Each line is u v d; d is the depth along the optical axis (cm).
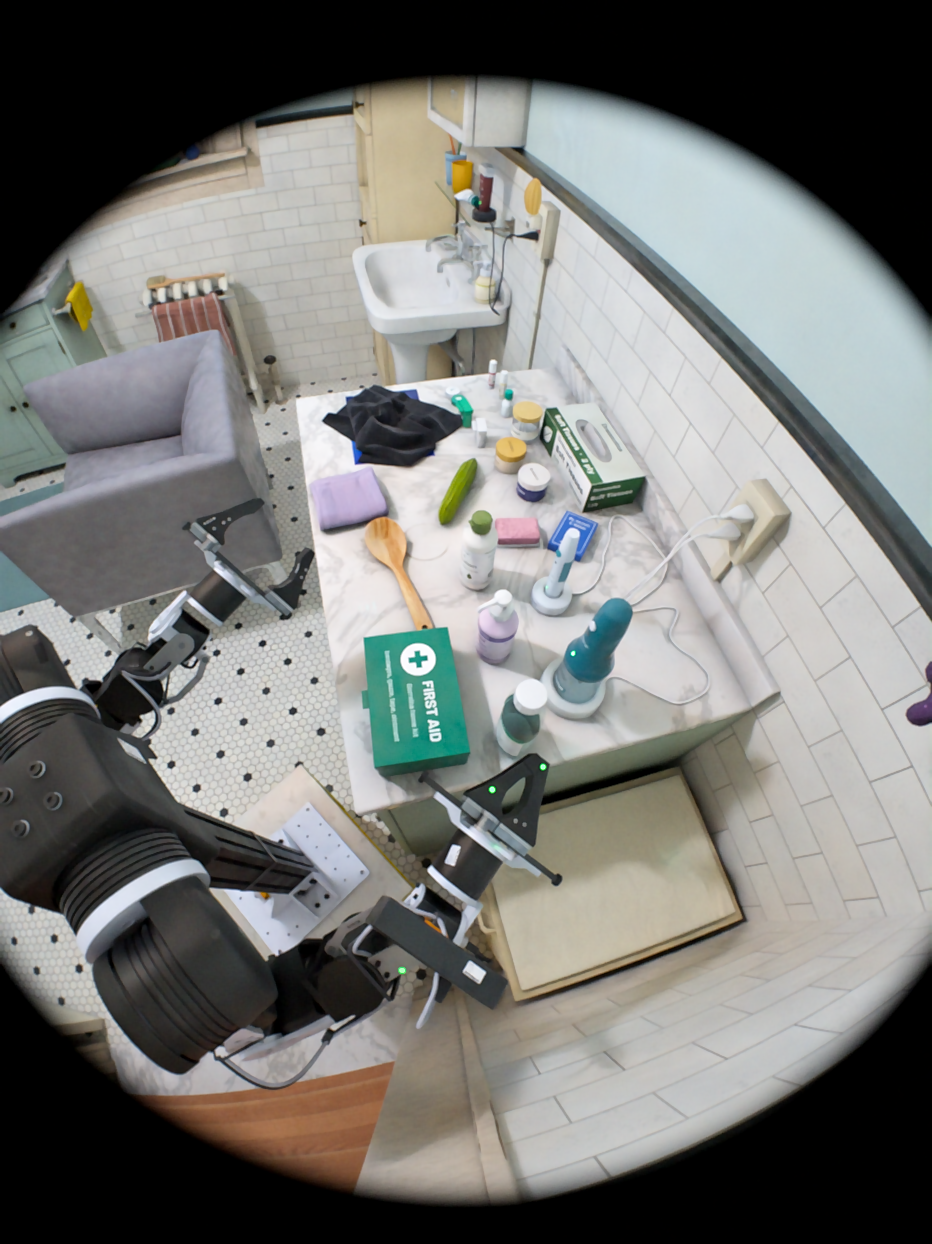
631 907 86.9
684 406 80.0
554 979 80.8
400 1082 55.3
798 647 67.4
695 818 95.1
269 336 222.3
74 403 141.1
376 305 139.2
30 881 28.2
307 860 95.8
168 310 175.2
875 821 58.3
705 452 77.8
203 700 163.4
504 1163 29.4
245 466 126.0
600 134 78.9
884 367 46.2
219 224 174.1
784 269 54.5
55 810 30.0
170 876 31.9
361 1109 110.9
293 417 235.2
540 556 90.1
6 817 29.4
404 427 103.5
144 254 173.7
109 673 60.5
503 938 84.7
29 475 213.1
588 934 84.5
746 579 75.3
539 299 120.7
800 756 70.6
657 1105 34.2
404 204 157.7
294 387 247.2
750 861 86.6
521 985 80.2
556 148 95.1
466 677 77.6
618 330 92.7
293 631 177.7
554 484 99.2
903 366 43.8
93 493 112.1
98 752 33.0
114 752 36.1
